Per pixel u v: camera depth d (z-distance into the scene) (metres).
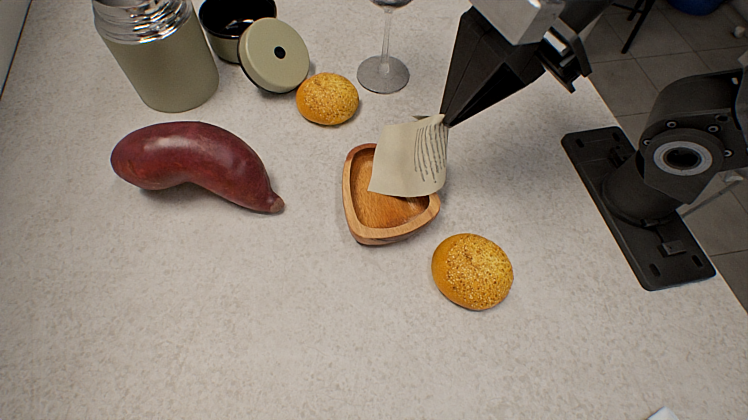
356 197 0.416
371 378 0.339
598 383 0.341
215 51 0.513
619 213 0.404
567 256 0.398
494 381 0.340
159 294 0.371
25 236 0.396
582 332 0.362
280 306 0.368
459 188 0.435
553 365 0.347
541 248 0.402
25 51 0.526
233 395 0.330
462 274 0.352
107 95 0.491
